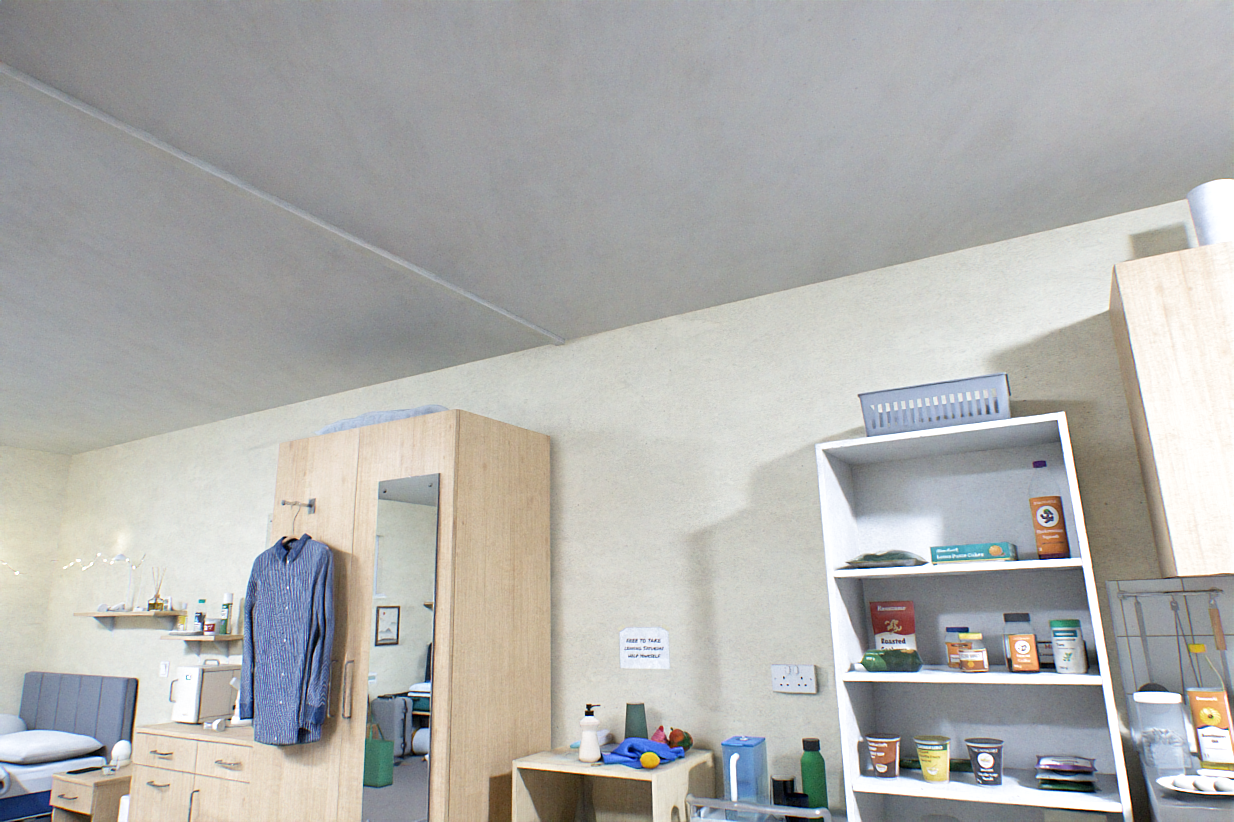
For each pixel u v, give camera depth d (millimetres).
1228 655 1969
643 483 2981
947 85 1726
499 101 1748
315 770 2729
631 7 1481
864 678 2073
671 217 2295
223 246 2397
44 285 2636
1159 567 2092
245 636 2932
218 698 3692
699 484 2859
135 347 3271
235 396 4046
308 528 3023
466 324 3112
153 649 4400
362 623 2763
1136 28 1556
